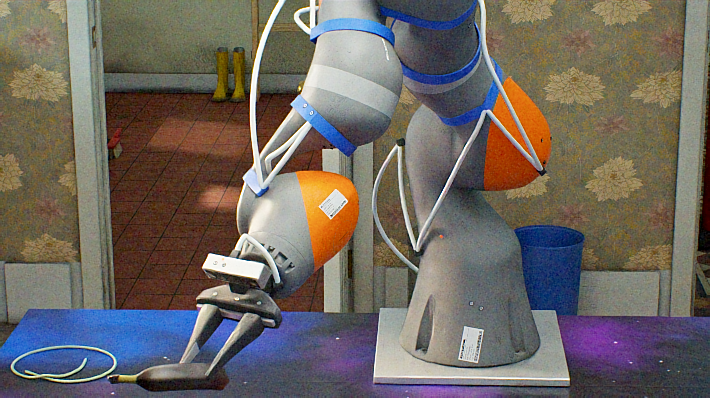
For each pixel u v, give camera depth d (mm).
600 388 2533
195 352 2084
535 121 2504
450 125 2463
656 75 4565
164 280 5268
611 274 4722
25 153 4742
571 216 4700
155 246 5622
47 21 4624
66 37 4634
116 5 7973
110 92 8084
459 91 2404
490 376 2547
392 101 2228
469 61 2381
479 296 2577
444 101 2415
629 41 4542
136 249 5590
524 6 4531
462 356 2580
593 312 4759
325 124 2195
